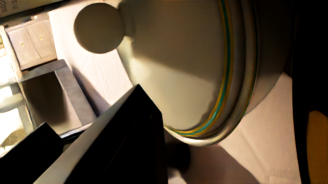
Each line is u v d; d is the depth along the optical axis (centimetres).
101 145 6.1
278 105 16.2
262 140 18.6
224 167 24.2
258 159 19.6
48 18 375.4
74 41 56.8
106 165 6.0
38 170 11.3
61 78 63.6
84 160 5.6
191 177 30.7
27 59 334.0
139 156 7.6
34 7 18.7
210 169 26.5
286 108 15.6
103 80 48.2
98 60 47.0
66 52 66.9
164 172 7.5
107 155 6.1
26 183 11.0
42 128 11.6
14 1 17.6
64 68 65.3
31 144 11.3
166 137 28.3
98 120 7.2
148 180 7.2
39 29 364.1
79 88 61.6
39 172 11.3
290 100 15.1
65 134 29.5
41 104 60.1
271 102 16.7
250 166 20.8
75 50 58.6
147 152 7.6
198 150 27.5
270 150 18.2
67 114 58.1
